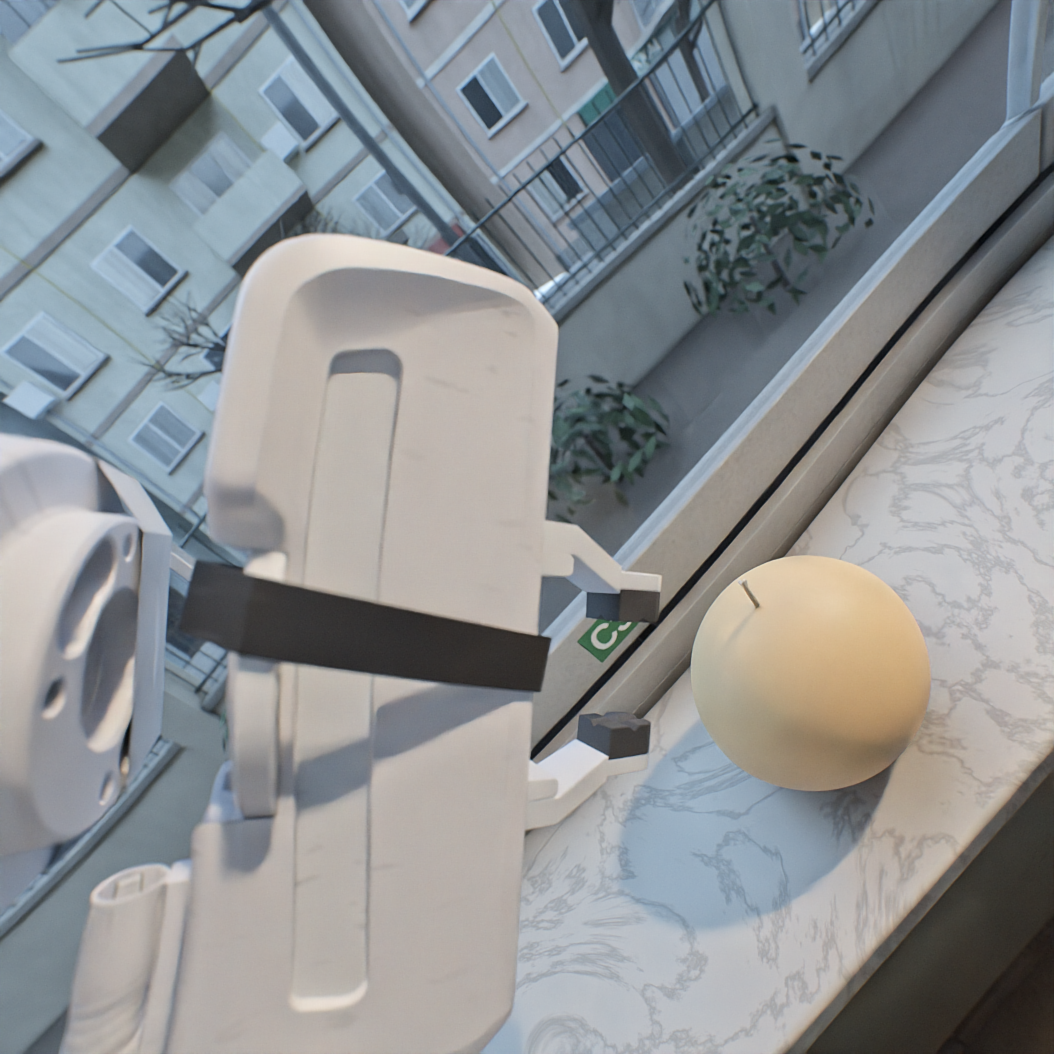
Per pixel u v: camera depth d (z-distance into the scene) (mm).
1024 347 273
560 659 295
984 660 189
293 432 87
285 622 77
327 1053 89
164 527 119
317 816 92
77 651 71
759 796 224
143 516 100
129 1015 85
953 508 242
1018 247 319
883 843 175
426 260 99
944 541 235
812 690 155
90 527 75
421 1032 98
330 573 96
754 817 218
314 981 90
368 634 87
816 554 293
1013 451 237
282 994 85
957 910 487
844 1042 483
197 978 79
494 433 111
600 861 258
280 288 81
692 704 289
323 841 93
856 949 160
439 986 101
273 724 76
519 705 113
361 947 95
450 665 99
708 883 212
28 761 61
